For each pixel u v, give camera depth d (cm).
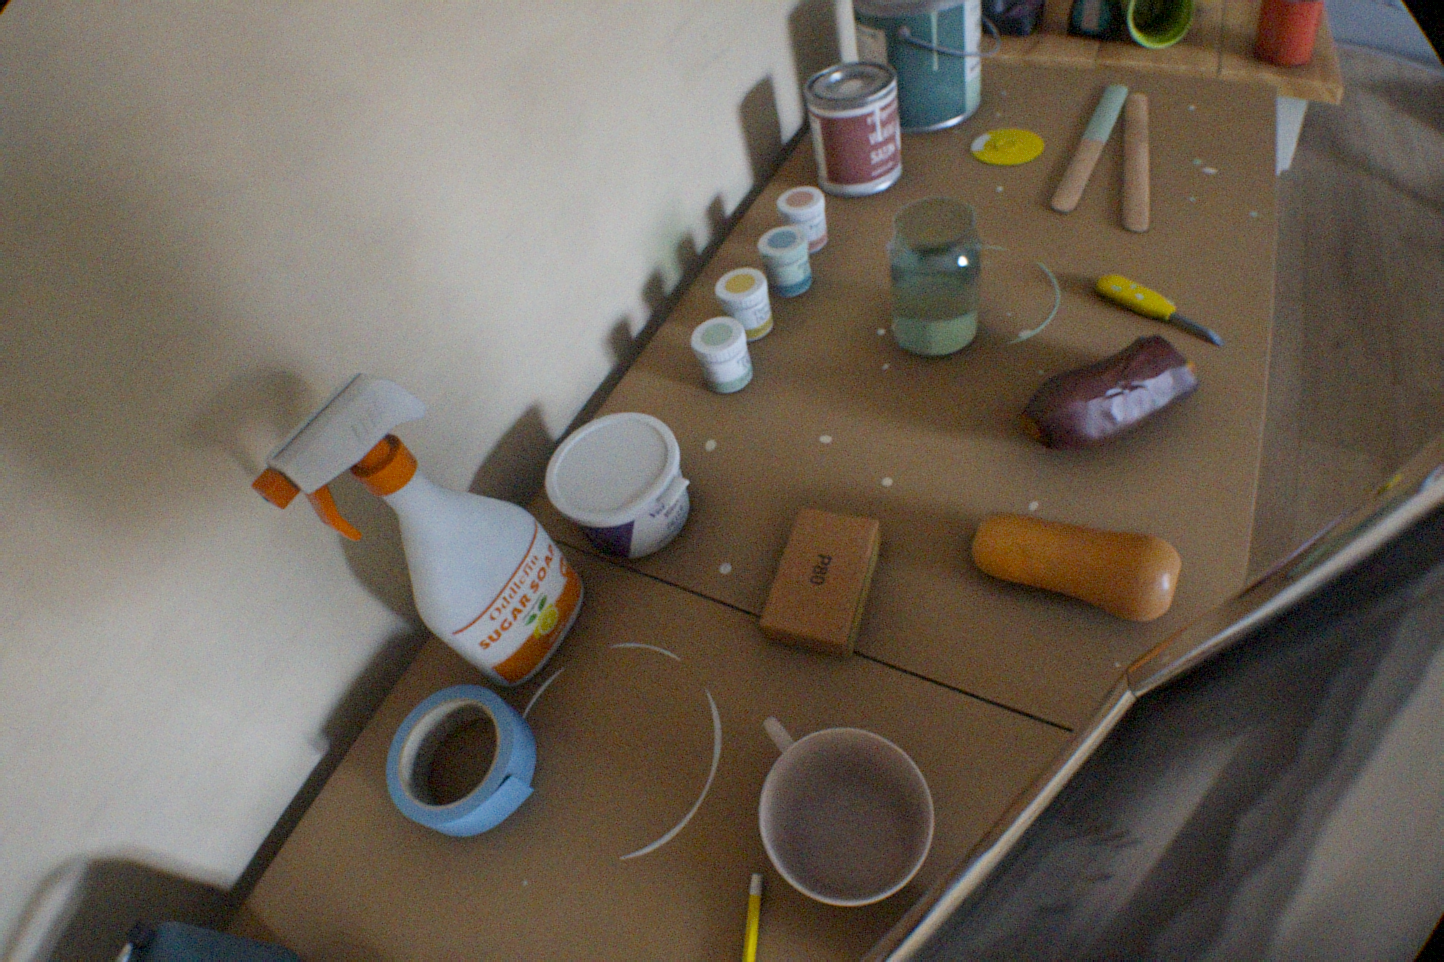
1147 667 14.5
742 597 55.6
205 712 46.9
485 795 47.1
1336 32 219.4
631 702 52.6
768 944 41.0
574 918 44.4
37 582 36.0
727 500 61.6
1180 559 48.7
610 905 44.4
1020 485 55.6
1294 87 82.4
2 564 34.2
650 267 78.0
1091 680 45.5
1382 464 124.8
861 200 83.4
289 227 44.0
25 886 37.1
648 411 70.6
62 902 39.5
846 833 43.3
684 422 68.5
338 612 54.9
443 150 52.3
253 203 41.6
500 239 59.4
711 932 42.2
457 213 55.0
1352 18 224.3
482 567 47.6
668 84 72.4
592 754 50.9
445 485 61.1
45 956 38.3
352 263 48.6
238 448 44.9
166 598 42.9
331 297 47.9
